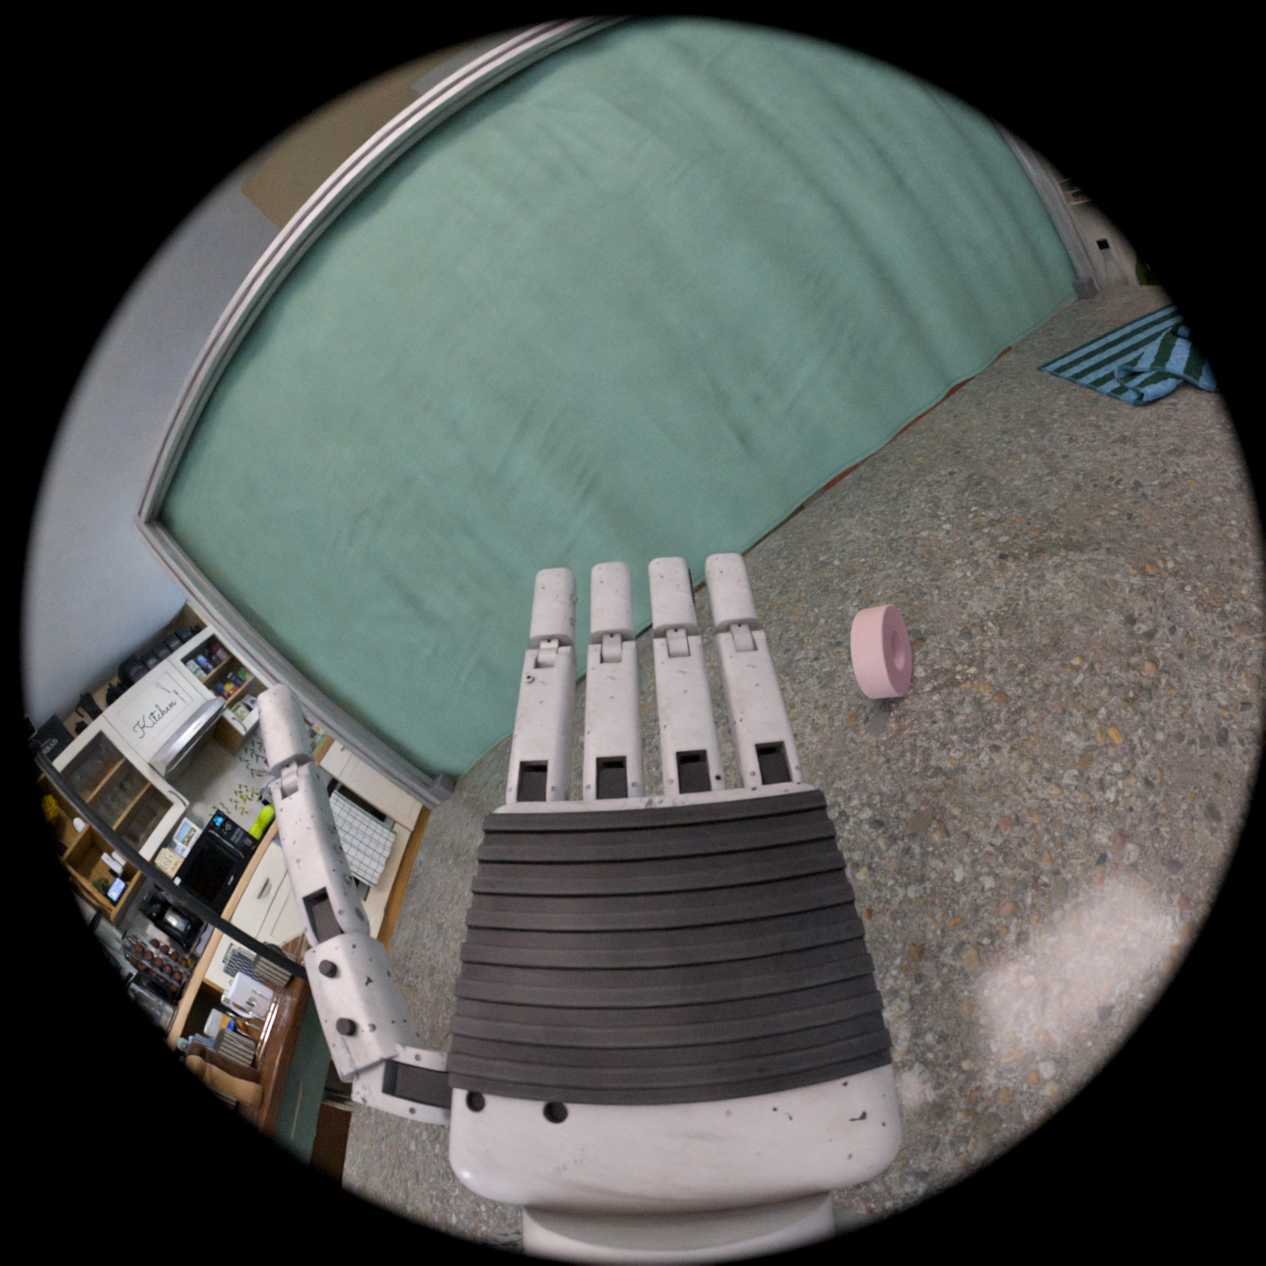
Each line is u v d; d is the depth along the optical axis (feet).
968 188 1.225
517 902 0.240
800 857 0.246
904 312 1.665
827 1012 0.170
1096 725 0.585
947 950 0.547
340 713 2.339
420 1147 0.711
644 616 2.332
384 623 2.195
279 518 1.846
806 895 0.226
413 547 2.028
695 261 1.554
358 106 1.421
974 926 0.543
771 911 0.222
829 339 1.712
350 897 0.271
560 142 1.193
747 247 1.491
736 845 0.258
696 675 0.405
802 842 0.257
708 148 1.241
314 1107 1.287
